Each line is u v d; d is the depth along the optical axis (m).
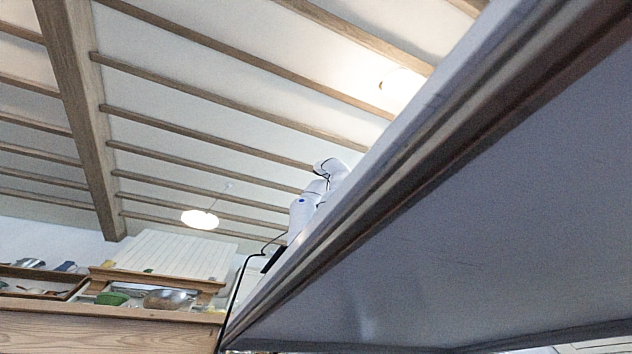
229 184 2.441
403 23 1.412
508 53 0.120
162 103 1.778
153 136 2.002
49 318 0.809
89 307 0.851
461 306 0.517
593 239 0.294
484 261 0.340
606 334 0.648
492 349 0.874
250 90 1.710
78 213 2.823
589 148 0.183
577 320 0.635
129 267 2.498
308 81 1.593
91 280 2.245
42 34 1.300
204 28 1.419
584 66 0.105
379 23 1.410
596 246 0.309
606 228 0.275
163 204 2.587
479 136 0.136
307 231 0.293
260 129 1.962
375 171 0.200
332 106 1.813
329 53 1.531
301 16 1.379
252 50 1.512
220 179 2.409
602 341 0.839
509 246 0.306
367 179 0.207
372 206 0.182
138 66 1.577
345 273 0.368
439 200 0.231
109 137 1.971
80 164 2.125
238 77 1.639
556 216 0.255
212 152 2.141
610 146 0.182
